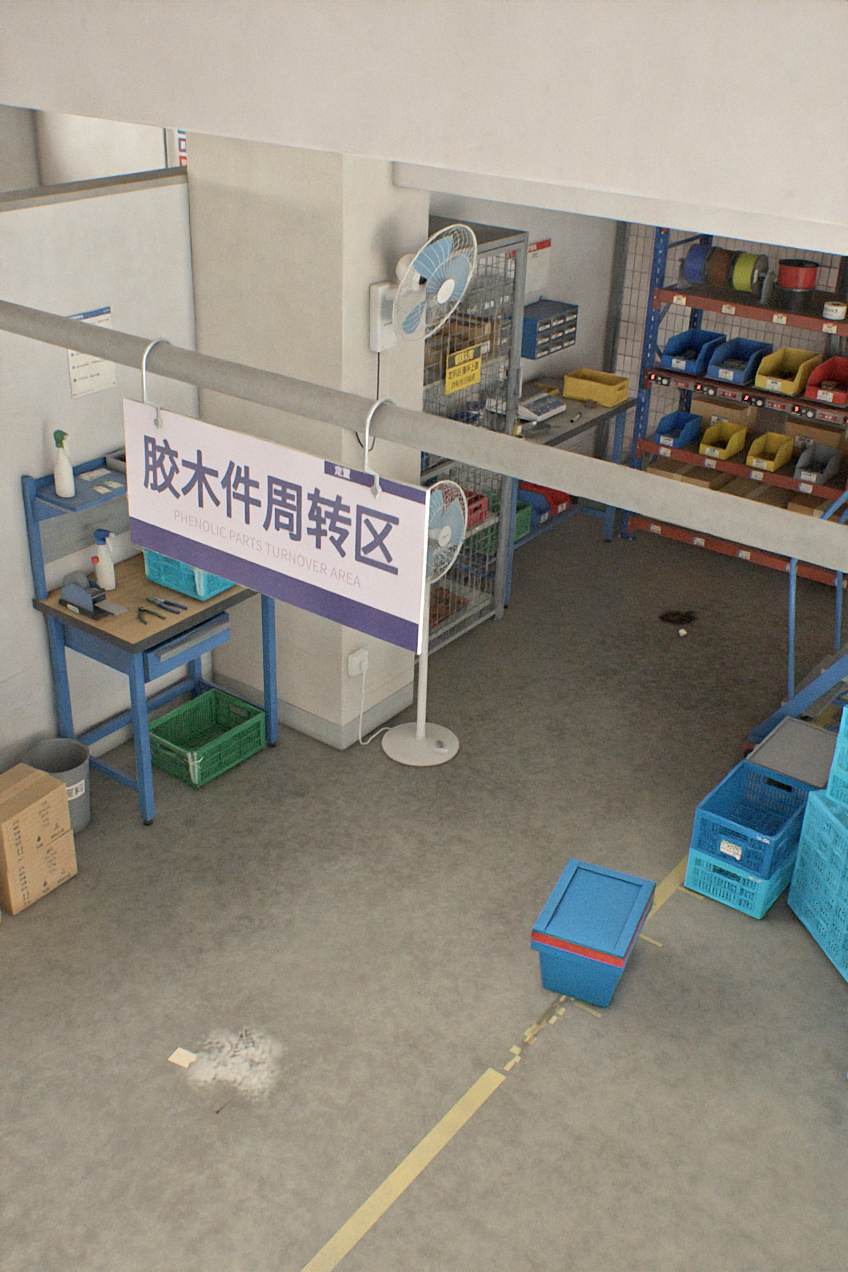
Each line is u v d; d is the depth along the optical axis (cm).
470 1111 380.4
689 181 144.0
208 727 557.7
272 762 538.0
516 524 688.1
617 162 148.4
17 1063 391.9
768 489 715.9
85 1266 333.0
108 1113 376.3
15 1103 378.6
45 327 142.8
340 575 129.6
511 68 152.1
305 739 554.1
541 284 706.2
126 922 448.9
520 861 484.5
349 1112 378.9
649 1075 394.4
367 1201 352.4
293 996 419.7
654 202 404.1
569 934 409.9
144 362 133.8
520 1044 404.1
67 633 492.0
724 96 138.4
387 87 163.4
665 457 744.8
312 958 435.6
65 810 456.7
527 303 702.1
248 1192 353.9
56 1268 332.3
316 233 455.1
